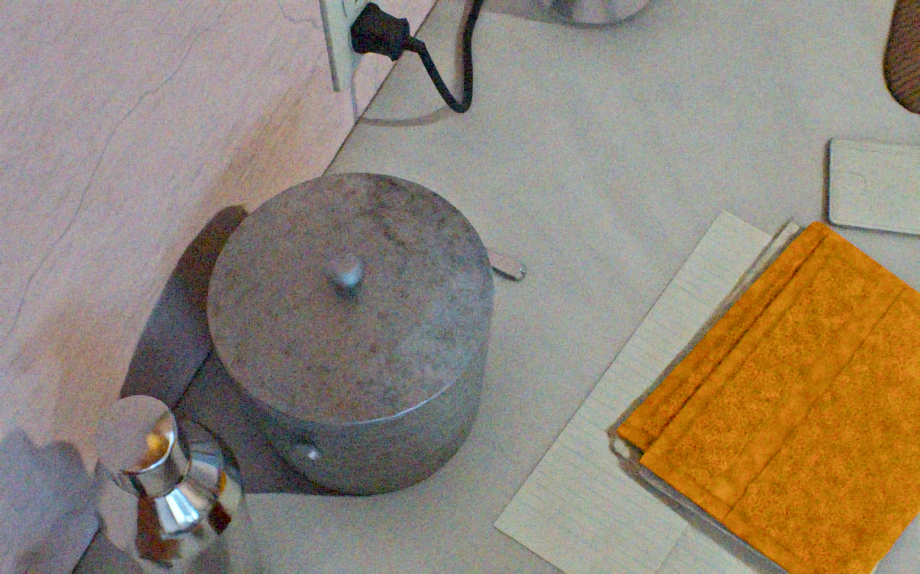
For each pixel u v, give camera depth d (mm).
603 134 1066
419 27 1130
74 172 730
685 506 905
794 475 902
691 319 981
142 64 754
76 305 784
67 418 822
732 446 914
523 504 914
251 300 831
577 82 1093
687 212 1028
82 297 787
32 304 739
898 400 927
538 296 995
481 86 1093
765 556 882
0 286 702
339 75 1003
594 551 896
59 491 845
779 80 1089
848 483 898
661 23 1122
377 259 839
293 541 907
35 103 672
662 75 1094
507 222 1028
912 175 1032
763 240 1012
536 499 916
